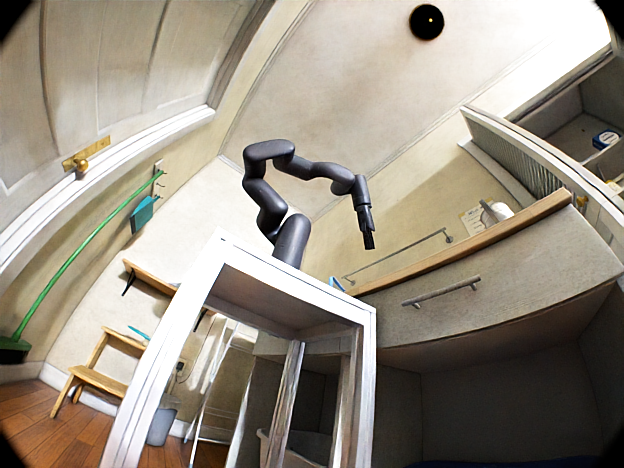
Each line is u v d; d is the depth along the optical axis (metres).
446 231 1.002
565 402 0.249
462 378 0.548
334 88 1.547
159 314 1.162
